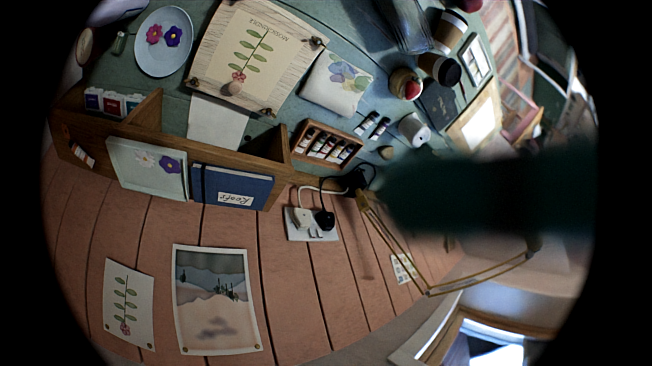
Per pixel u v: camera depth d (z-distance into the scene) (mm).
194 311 169
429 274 594
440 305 392
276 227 374
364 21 221
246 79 241
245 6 145
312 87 301
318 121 389
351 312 322
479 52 251
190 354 111
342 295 344
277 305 260
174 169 198
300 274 330
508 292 374
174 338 115
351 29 233
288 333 230
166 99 233
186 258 216
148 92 201
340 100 333
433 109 388
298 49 223
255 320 218
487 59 259
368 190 676
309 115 370
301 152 440
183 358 98
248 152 409
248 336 191
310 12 198
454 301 401
